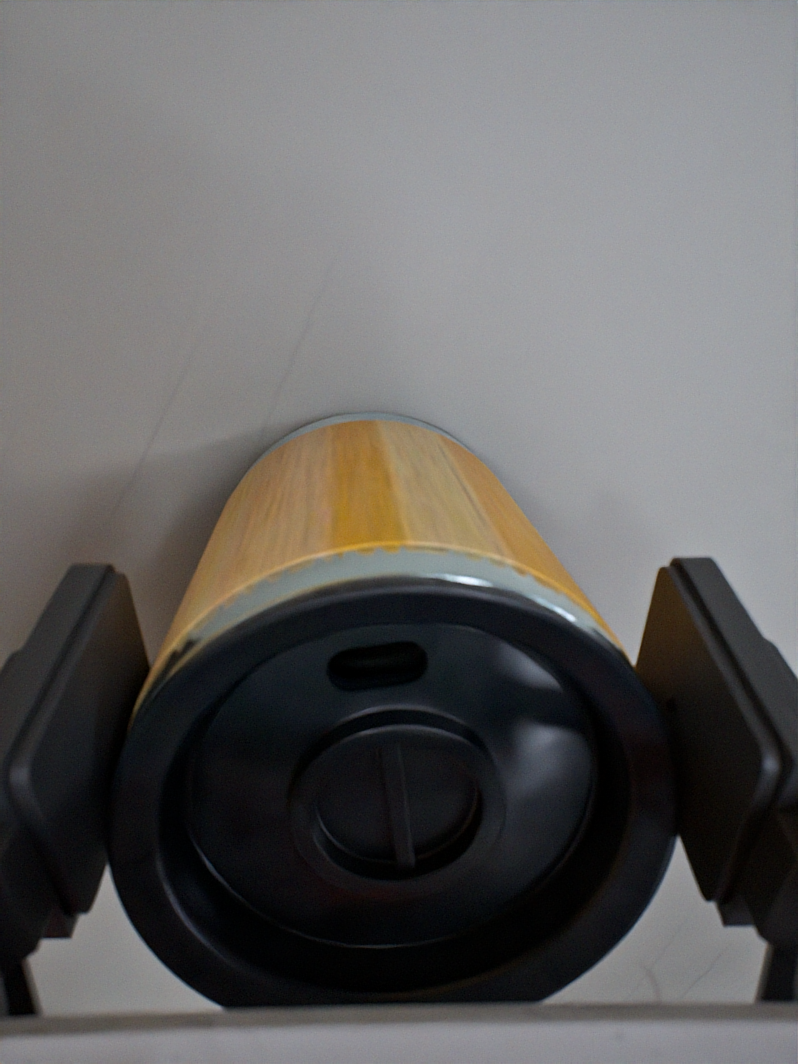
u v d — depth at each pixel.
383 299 0.178
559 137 0.168
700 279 0.182
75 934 0.241
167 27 0.155
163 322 0.176
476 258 0.176
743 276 0.182
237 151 0.164
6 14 0.152
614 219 0.175
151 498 0.191
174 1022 0.056
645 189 0.173
